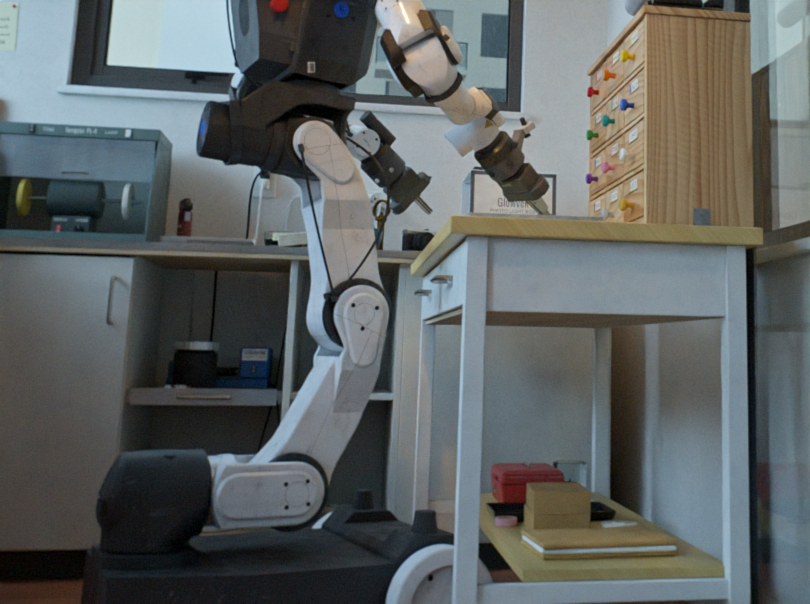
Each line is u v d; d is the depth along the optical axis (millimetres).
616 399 3324
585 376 2975
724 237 1891
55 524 2632
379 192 3438
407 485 2830
